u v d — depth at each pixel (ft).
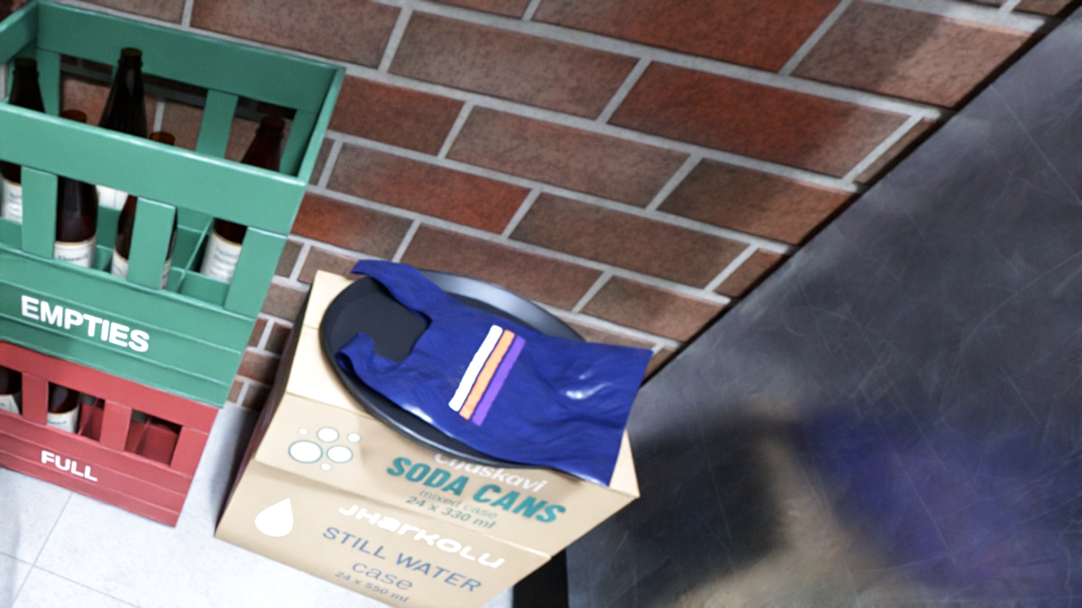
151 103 2.748
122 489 3.245
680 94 2.091
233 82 2.427
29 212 2.163
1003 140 1.694
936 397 1.616
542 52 2.142
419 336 2.576
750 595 1.914
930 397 1.630
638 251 2.475
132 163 1.901
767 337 2.222
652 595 2.291
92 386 2.731
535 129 2.308
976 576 1.399
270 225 1.895
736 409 2.236
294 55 2.305
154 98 2.728
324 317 2.626
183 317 2.270
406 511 2.647
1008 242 1.589
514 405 2.341
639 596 2.351
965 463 1.500
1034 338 1.460
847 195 2.124
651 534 2.410
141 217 2.027
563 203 2.448
